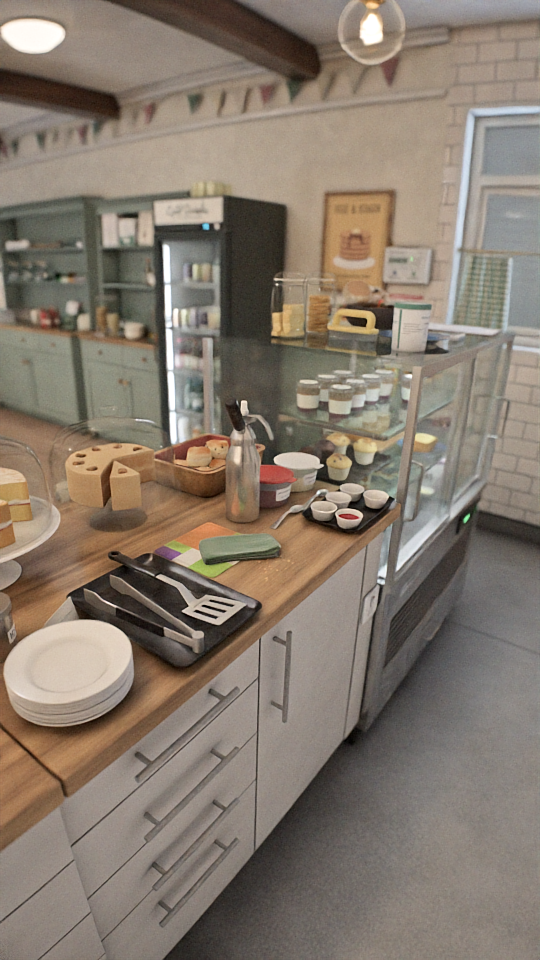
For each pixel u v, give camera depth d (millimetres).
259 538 1123
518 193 2707
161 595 949
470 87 2535
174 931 1018
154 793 832
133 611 903
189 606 915
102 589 958
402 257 2971
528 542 3080
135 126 3857
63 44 2777
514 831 1433
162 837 886
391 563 1433
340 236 3201
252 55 2619
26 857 601
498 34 2371
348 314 1510
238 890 1282
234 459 1166
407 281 2998
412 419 1275
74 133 4248
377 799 1546
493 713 1866
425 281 2944
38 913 639
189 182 3733
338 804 1529
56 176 4530
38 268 5029
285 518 1252
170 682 755
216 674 818
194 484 1339
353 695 1552
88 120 4113
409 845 1404
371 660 1576
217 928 1189
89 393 4446
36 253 4981
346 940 1167
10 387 5197
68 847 661
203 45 2870
